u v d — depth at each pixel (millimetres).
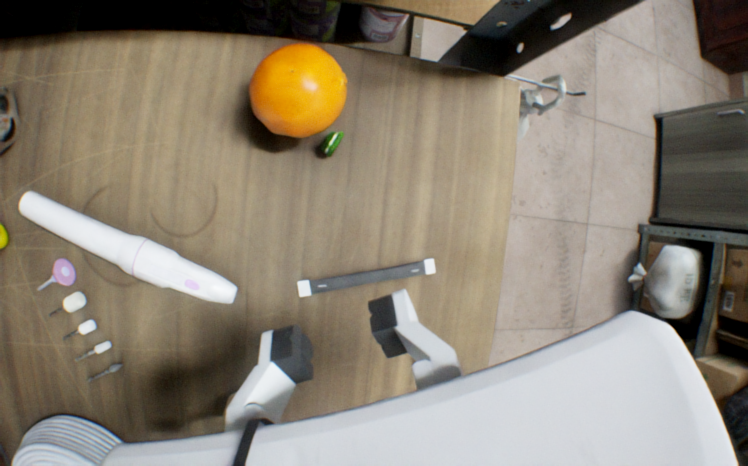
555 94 1428
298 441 94
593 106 1472
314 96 226
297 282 296
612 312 1557
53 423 234
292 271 295
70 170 251
